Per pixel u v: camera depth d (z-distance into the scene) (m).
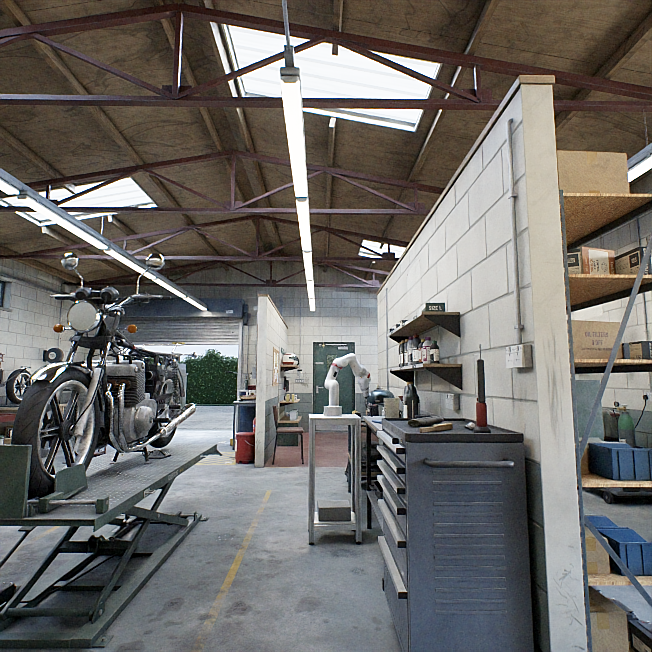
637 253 1.840
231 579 2.656
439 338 2.982
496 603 1.602
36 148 4.891
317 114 4.576
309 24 3.431
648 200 1.834
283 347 9.228
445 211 2.854
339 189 6.243
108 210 5.232
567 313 1.729
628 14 2.854
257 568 2.813
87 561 2.874
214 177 6.249
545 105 1.766
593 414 1.685
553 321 1.660
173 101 3.169
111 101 3.172
